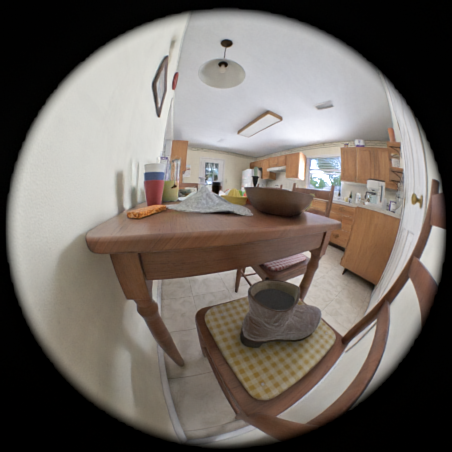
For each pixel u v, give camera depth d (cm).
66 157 7.7
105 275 21.5
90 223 17.6
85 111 7.1
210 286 107.0
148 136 57.4
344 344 17.1
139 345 25.9
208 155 439.1
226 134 296.8
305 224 28.3
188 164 423.2
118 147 26.1
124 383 8.1
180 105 154.8
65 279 8.3
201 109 175.2
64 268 8.7
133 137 35.8
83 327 8.3
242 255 28.4
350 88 41.5
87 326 9.4
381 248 70.0
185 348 49.9
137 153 45.3
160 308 73.6
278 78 80.4
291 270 60.8
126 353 16.7
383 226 68.2
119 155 28.2
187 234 17.5
